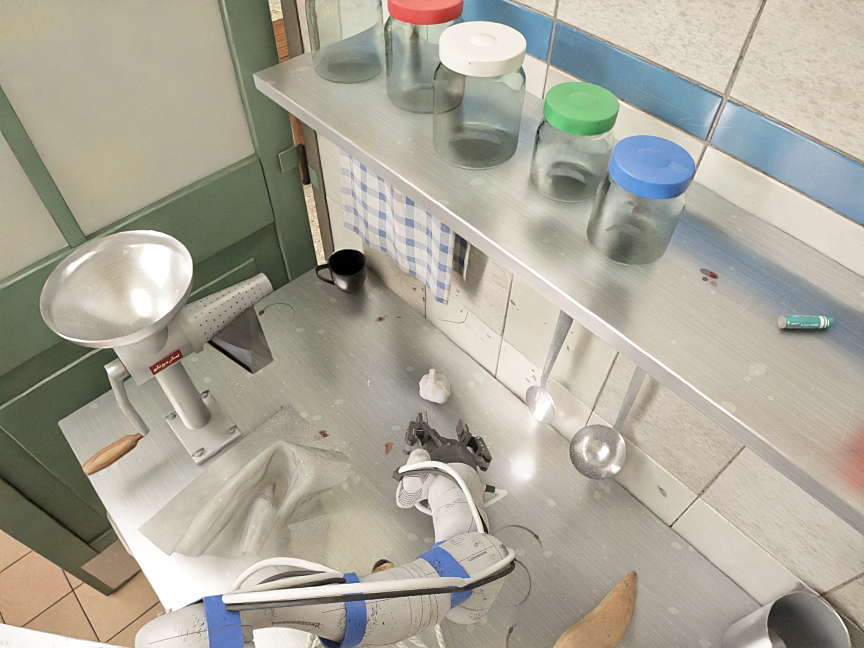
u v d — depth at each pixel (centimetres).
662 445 85.4
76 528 141.3
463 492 73.4
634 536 93.6
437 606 59.0
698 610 86.4
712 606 86.7
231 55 100.7
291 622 51.3
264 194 122.5
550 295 49.9
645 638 84.0
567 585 88.8
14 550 174.4
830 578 73.1
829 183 48.6
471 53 50.6
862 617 72.0
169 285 83.9
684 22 50.6
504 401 109.3
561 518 95.4
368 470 100.3
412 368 113.6
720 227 54.0
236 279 131.6
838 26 41.9
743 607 86.6
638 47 55.2
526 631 84.6
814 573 74.9
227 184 114.4
